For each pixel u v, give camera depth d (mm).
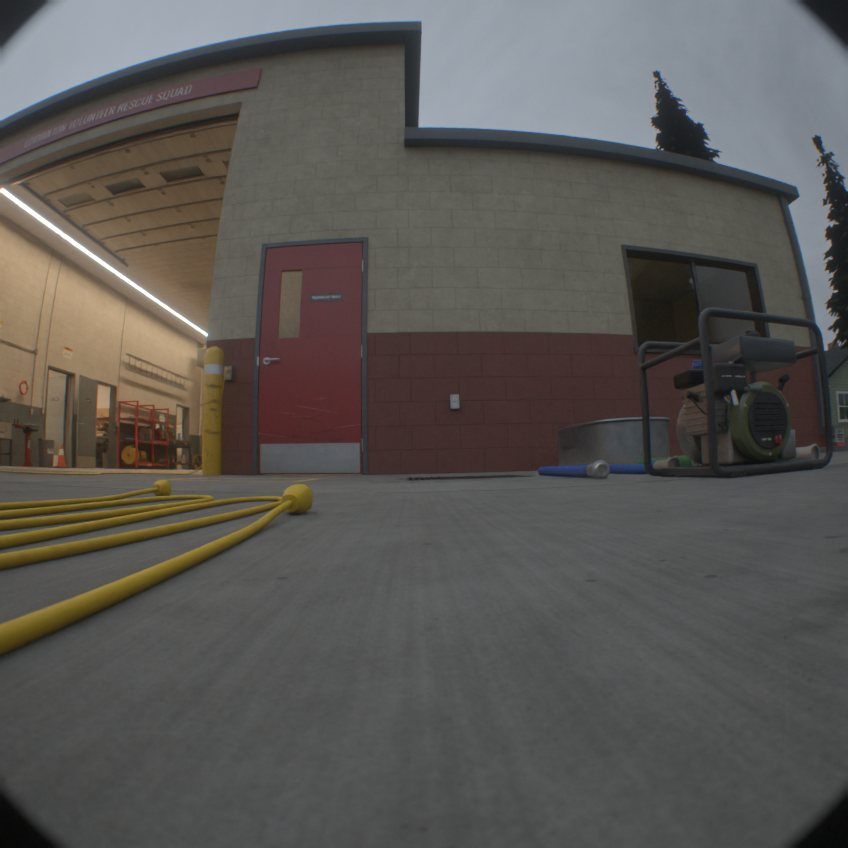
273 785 73
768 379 4509
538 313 4485
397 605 213
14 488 895
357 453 4332
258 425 4331
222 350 4115
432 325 4447
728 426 1221
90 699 92
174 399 15247
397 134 4624
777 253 4658
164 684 112
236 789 69
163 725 89
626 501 698
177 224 8125
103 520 409
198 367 17291
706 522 403
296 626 178
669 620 161
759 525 345
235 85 4629
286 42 4530
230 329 4399
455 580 261
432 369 4413
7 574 190
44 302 8167
